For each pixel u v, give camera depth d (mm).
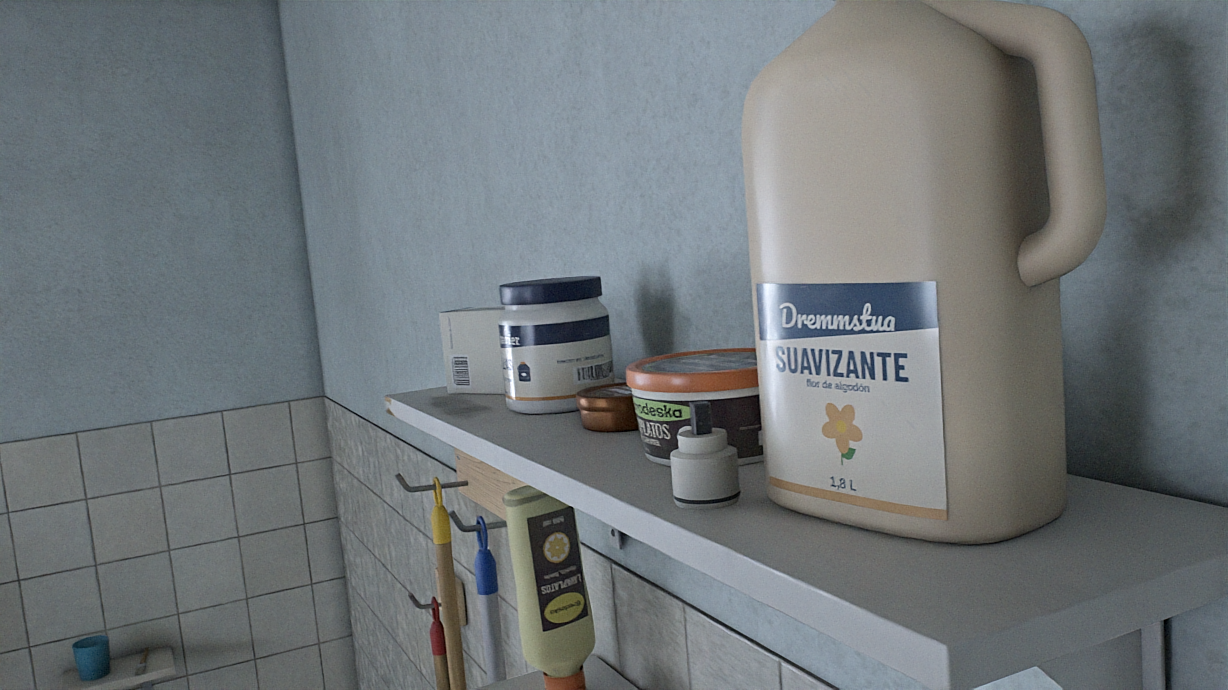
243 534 2425
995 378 422
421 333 1640
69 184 2222
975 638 345
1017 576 395
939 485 432
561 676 1028
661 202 892
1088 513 463
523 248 1197
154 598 2348
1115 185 494
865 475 458
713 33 786
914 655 354
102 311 2266
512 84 1162
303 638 2502
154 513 2336
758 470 592
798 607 413
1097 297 511
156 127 2289
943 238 417
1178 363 477
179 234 2324
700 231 840
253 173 2385
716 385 591
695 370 614
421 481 1745
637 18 888
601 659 1135
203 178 2339
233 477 2406
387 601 2123
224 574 2412
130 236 2281
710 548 472
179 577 2369
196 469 2369
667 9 842
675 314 895
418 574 1850
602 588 1107
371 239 1860
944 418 428
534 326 821
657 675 1012
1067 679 482
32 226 2197
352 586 2466
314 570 2503
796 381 484
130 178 2273
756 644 838
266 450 2435
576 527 1035
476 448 770
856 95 434
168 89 2295
